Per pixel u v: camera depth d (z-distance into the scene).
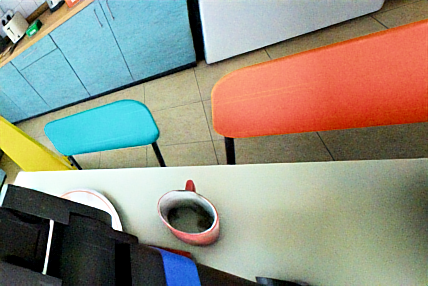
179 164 1.084
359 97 0.330
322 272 0.256
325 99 0.351
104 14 1.221
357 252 0.248
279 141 0.867
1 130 1.023
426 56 0.271
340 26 0.956
